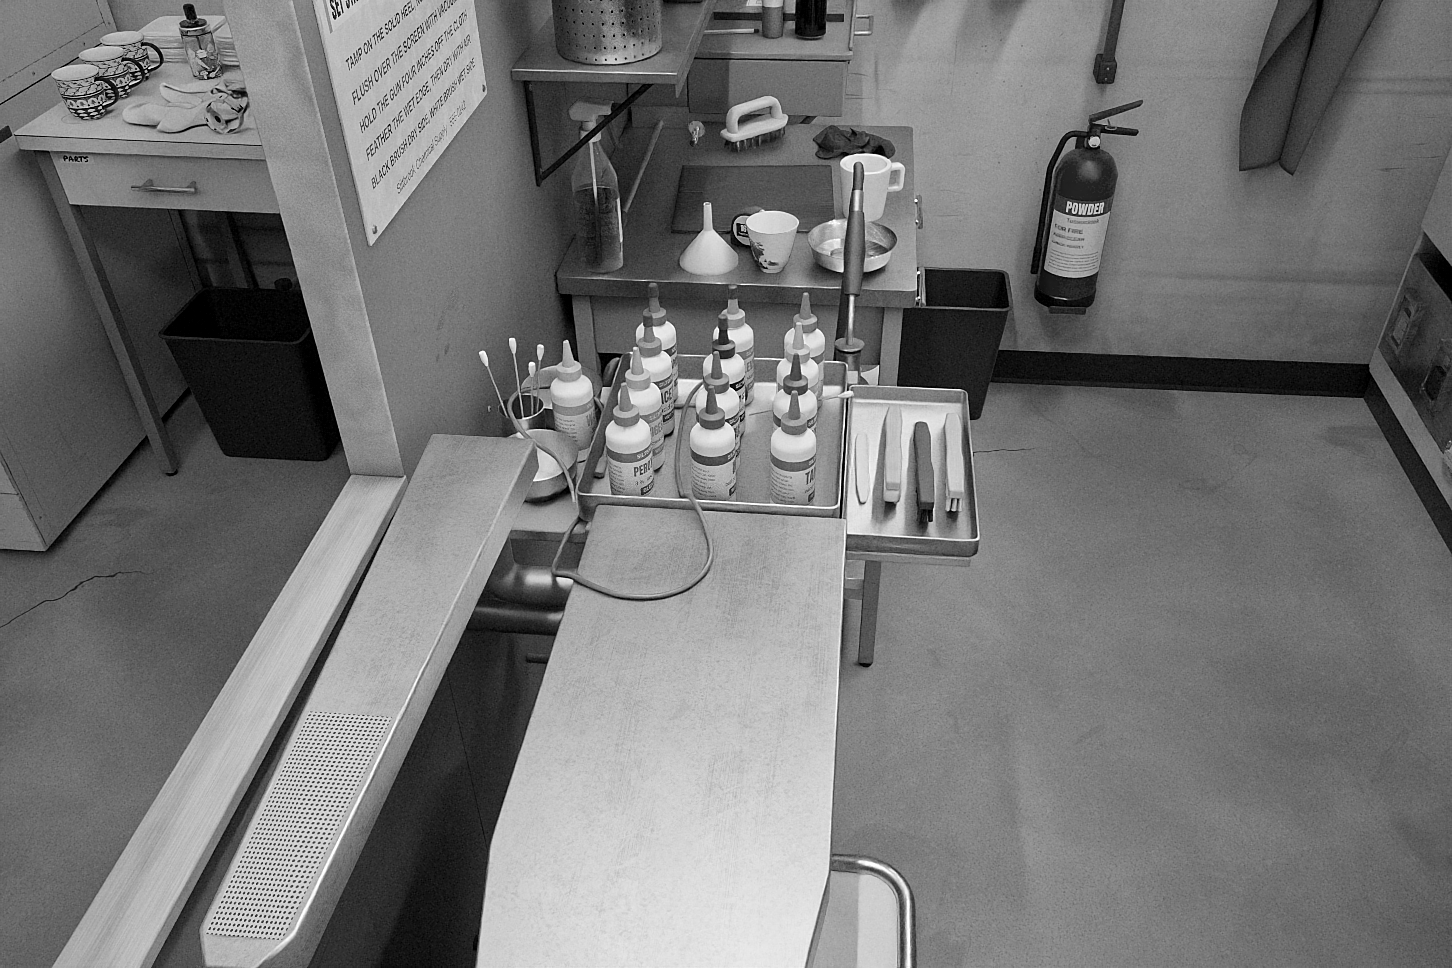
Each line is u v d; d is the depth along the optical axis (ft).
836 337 6.260
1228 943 6.567
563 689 3.906
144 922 3.019
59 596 8.922
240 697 3.606
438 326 4.788
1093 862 6.972
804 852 3.401
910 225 6.960
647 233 6.933
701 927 3.221
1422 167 9.461
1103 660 8.234
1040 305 10.529
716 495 4.721
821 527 4.541
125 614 8.756
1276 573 8.911
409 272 4.450
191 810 3.284
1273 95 8.971
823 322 6.625
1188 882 6.864
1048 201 9.941
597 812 3.520
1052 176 9.807
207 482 10.000
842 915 4.451
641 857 3.396
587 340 6.829
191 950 3.200
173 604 8.830
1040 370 10.917
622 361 5.507
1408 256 9.911
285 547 9.321
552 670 3.974
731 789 3.578
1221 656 8.251
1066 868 6.942
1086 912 6.719
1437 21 8.817
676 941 3.190
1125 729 7.751
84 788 7.522
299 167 3.729
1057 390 10.904
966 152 9.761
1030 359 10.859
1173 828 7.151
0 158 8.505
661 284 6.483
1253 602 8.669
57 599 8.897
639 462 4.668
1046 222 9.754
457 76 4.831
